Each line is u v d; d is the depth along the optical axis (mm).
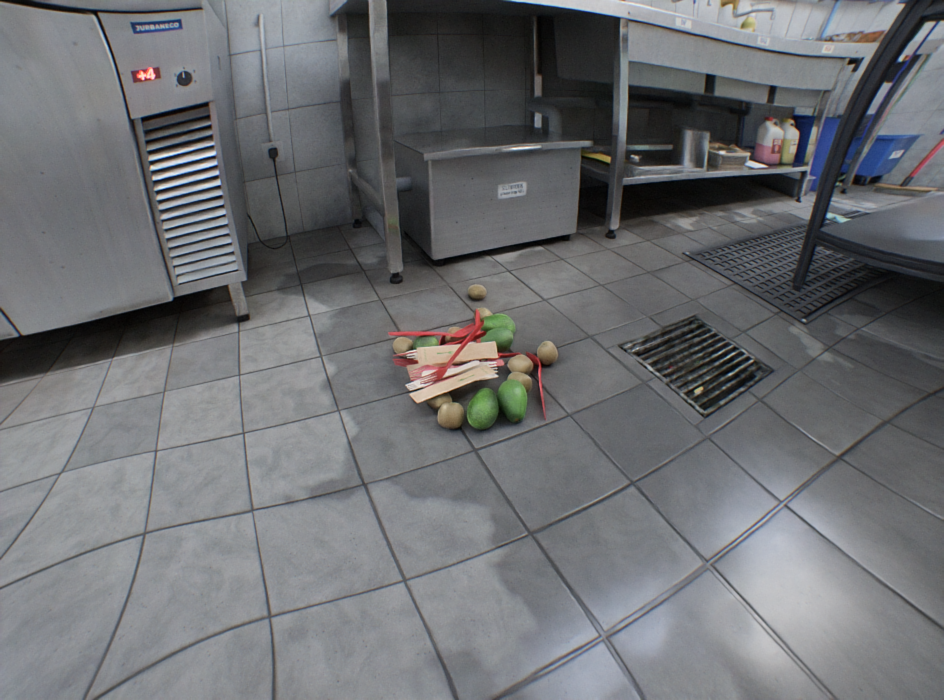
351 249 1584
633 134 2189
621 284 1300
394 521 640
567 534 604
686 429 771
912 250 946
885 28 2591
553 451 761
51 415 802
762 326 1058
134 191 842
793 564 501
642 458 724
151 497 637
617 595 499
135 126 808
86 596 495
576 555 568
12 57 660
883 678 418
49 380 910
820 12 2376
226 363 1003
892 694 410
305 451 769
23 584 516
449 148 1274
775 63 1591
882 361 881
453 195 1326
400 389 927
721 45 1424
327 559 571
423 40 1591
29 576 524
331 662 432
